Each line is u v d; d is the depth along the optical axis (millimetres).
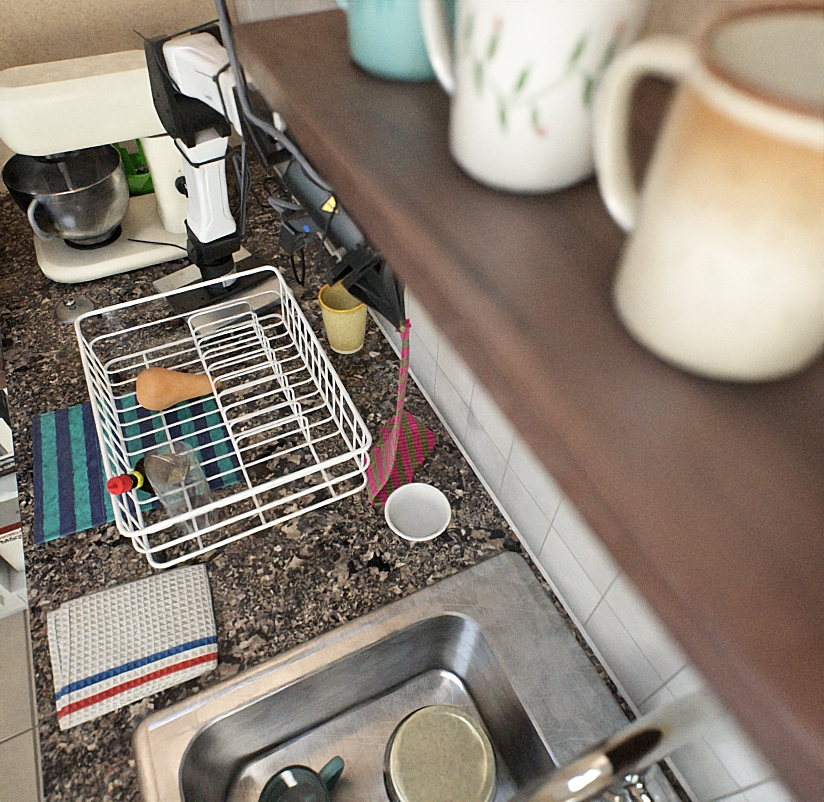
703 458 202
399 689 890
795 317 195
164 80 771
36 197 1071
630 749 371
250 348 1089
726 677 168
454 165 318
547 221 287
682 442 206
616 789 640
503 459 823
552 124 272
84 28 1254
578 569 731
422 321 928
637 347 234
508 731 789
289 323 1065
